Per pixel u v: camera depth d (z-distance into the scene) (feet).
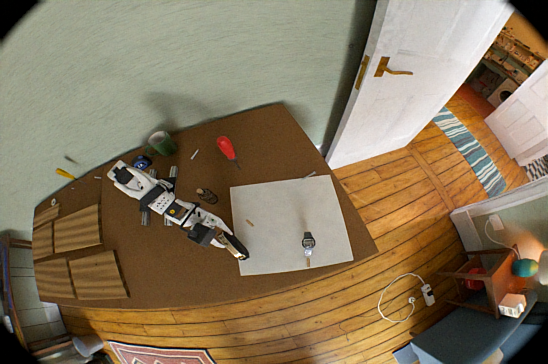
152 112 1.839
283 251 1.538
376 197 4.126
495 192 3.730
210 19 0.998
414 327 2.412
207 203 1.784
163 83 1.528
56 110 1.027
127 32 0.784
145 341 2.498
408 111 2.669
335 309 3.011
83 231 1.614
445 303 2.555
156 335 2.653
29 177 1.416
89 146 1.773
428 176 4.264
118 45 0.861
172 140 2.005
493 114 4.593
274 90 2.208
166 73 1.425
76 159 1.817
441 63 1.460
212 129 2.232
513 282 1.162
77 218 1.702
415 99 2.314
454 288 2.706
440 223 3.630
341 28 1.364
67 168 1.842
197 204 1.195
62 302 1.099
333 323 2.839
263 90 2.154
